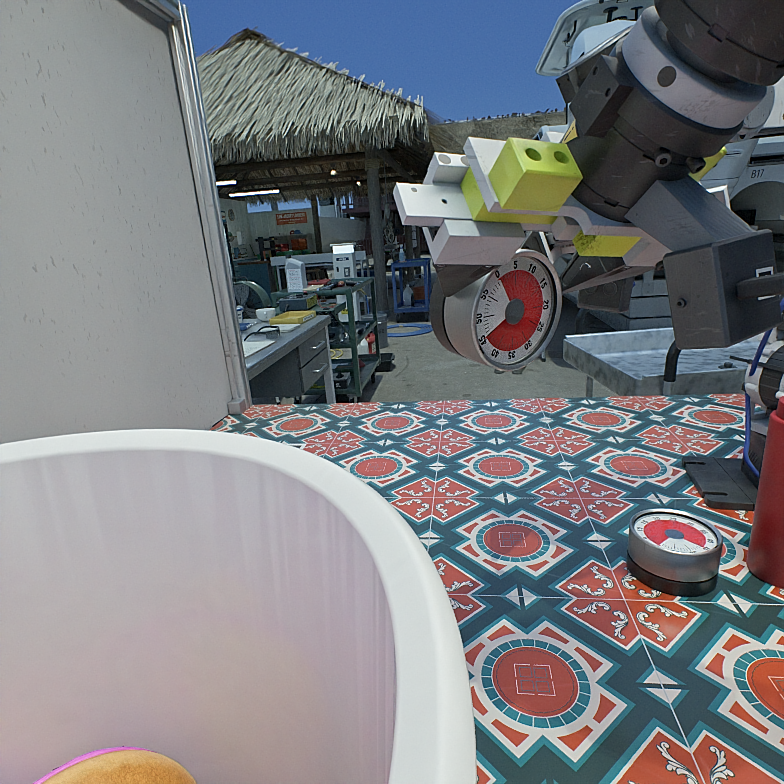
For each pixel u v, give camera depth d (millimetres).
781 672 386
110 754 218
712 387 1426
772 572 471
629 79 195
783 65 179
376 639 136
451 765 74
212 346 1017
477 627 450
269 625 214
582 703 372
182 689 246
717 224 207
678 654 408
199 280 977
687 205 210
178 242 911
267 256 9958
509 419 930
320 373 2695
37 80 614
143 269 806
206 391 992
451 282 290
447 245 237
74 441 221
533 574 513
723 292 198
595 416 915
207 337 1000
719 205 217
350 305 3318
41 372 613
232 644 230
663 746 338
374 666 141
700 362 1804
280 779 236
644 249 280
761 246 208
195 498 217
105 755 217
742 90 191
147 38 836
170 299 882
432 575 117
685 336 215
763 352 589
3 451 216
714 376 1416
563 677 395
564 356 1960
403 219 230
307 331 2433
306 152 13011
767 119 447
